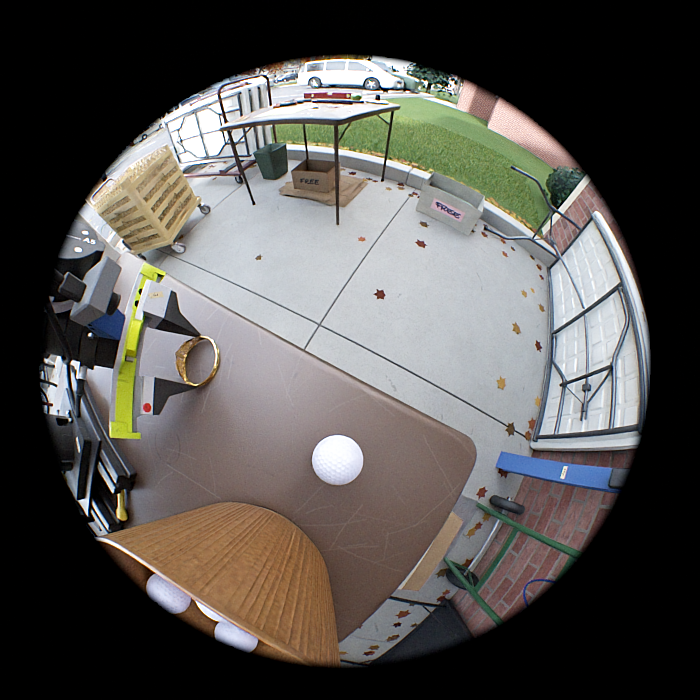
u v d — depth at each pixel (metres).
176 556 0.052
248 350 0.234
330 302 1.045
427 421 0.216
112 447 0.176
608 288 0.488
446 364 0.968
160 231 0.908
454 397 0.927
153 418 0.208
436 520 0.184
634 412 0.255
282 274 1.092
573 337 0.762
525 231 1.140
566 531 0.358
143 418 0.207
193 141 1.093
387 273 1.099
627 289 0.339
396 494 0.194
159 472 0.189
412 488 0.196
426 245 1.167
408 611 0.598
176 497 0.182
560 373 0.779
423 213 1.267
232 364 0.229
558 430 0.663
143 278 0.153
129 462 0.186
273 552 0.099
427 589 0.645
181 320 0.196
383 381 0.944
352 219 1.221
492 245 1.216
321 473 0.148
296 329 1.005
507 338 1.013
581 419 0.531
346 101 0.659
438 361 0.971
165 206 0.851
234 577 0.059
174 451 0.198
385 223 1.216
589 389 0.534
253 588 0.059
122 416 0.121
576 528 0.322
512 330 1.026
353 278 1.086
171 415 0.210
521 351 0.994
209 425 0.210
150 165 0.562
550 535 0.420
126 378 0.132
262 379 0.225
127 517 0.154
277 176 1.371
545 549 0.392
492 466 0.831
